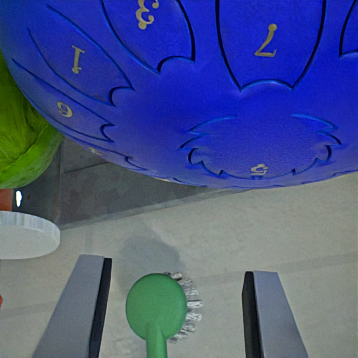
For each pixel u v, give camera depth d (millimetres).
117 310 857
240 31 397
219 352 783
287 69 412
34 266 932
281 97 428
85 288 195
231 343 780
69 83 453
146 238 867
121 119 462
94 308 188
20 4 438
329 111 440
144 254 862
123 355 836
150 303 724
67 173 925
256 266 792
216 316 797
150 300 724
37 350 173
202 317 804
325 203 777
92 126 483
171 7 394
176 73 420
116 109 455
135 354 829
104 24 411
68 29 423
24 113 578
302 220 783
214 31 398
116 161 533
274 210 802
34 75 471
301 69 413
